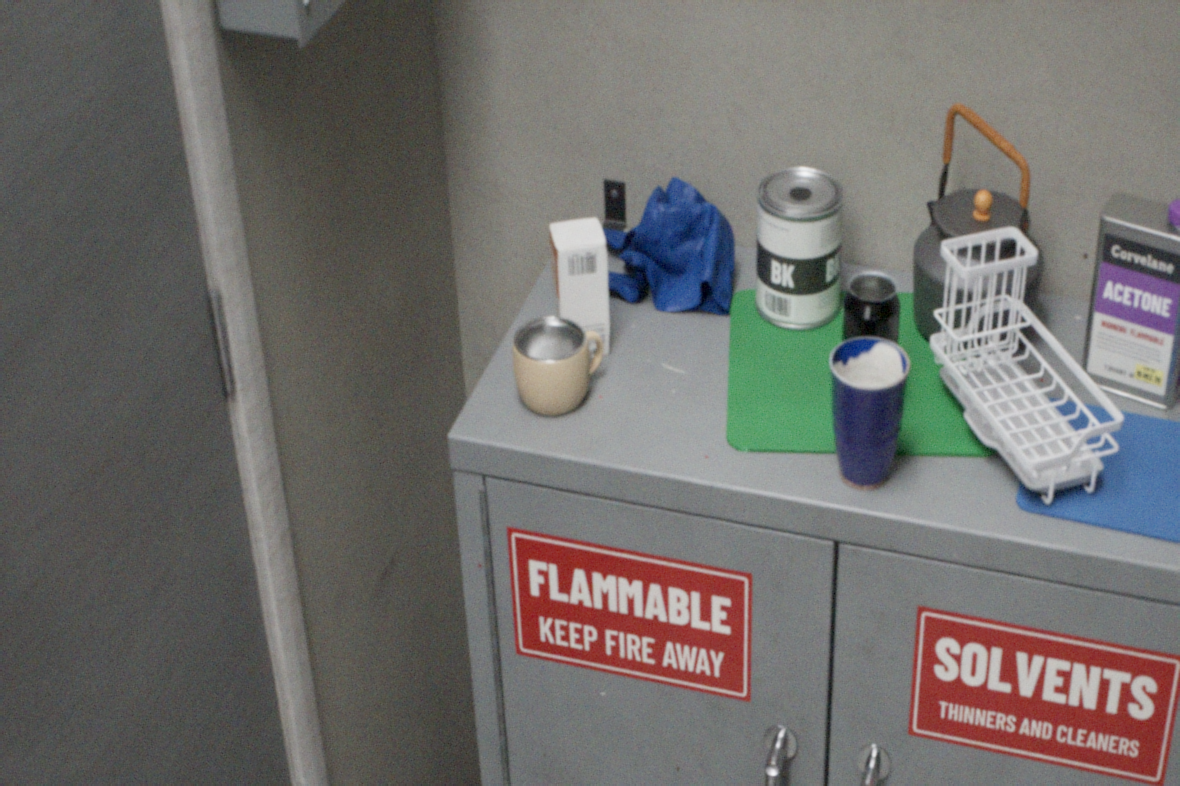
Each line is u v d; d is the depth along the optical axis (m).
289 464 1.990
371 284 2.143
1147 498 1.903
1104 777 1.995
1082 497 1.903
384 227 2.158
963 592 1.912
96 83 1.532
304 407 2.008
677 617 2.029
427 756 2.549
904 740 2.039
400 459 2.304
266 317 1.890
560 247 2.006
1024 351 2.108
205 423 1.796
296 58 1.879
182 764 1.843
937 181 2.165
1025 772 2.019
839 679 2.017
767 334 2.117
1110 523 1.872
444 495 2.477
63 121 1.492
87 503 1.604
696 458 1.950
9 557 1.499
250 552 1.930
